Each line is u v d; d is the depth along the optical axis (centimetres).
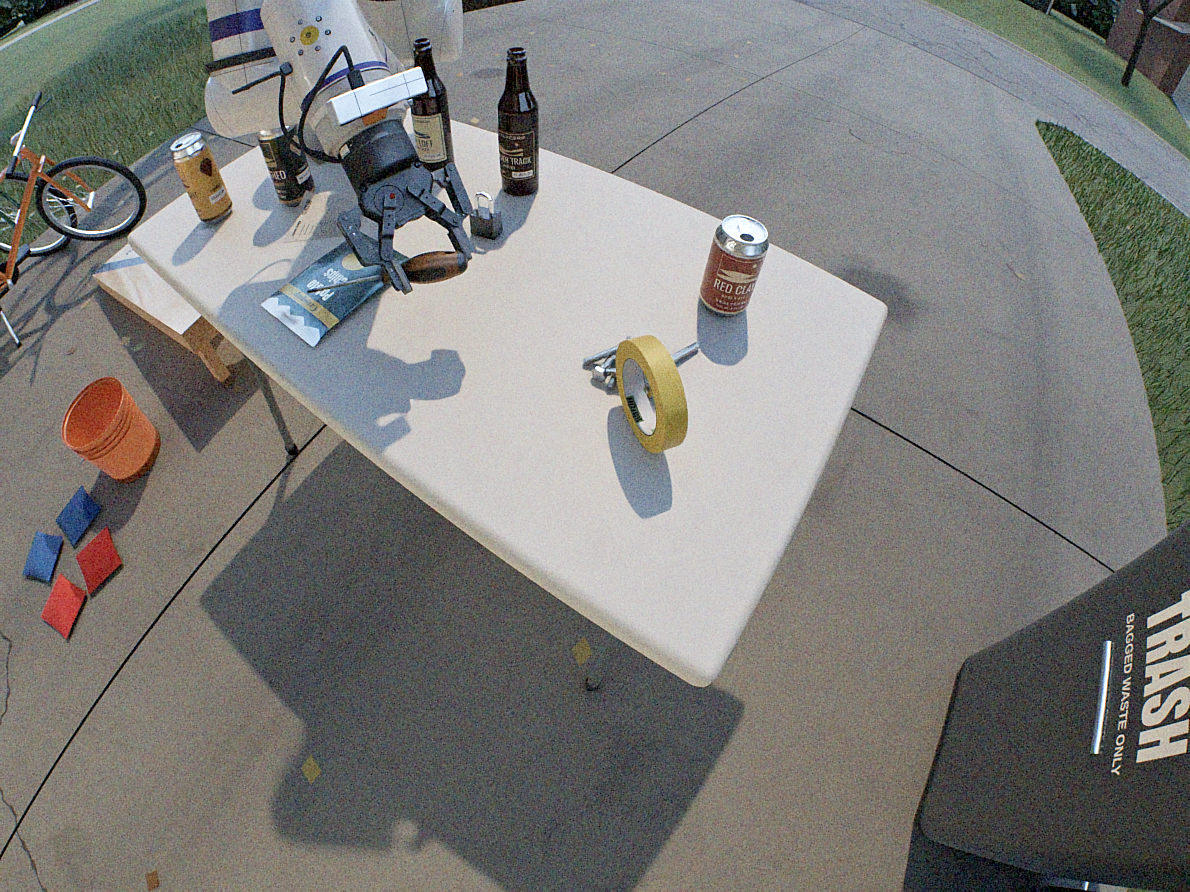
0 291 138.5
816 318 69.2
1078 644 72.3
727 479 55.3
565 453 55.7
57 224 160.8
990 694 93.5
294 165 71.2
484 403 58.4
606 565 49.7
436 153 78.2
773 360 64.4
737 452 57.1
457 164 84.5
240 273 68.4
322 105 42.0
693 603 48.1
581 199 79.9
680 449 56.8
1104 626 67.1
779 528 52.6
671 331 65.7
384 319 64.3
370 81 42.5
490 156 86.2
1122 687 55.9
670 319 66.8
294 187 73.9
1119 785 45.9
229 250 71.4
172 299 131.7
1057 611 84.1
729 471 55.8
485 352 62.2
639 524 52.1
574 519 51.9
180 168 64.3
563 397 59.4
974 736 90.8
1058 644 78.4
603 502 53.1
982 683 98.9
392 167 46.7
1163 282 279.7
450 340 62.9
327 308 63.1
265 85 48.7
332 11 38.7
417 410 57.4
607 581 48.8
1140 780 42.5
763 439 58.2
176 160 63.0
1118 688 56.7
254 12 43.2
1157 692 47.8
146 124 263.6
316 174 82.9
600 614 47.6
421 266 52.2
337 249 69.4
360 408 57.1
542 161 85.8
